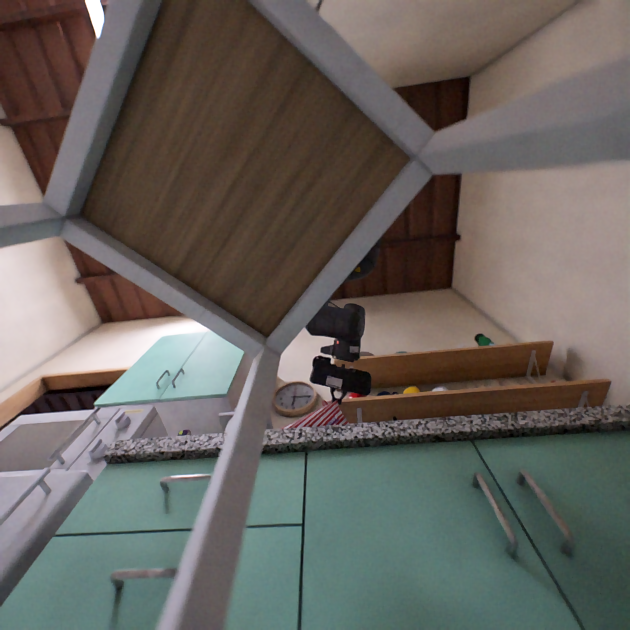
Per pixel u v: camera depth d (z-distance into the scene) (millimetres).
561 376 1456
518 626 330
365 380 911
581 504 434
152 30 352
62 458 714
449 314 2196
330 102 378
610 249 1147
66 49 2001
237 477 286
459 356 1442
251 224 446
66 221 417
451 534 419
